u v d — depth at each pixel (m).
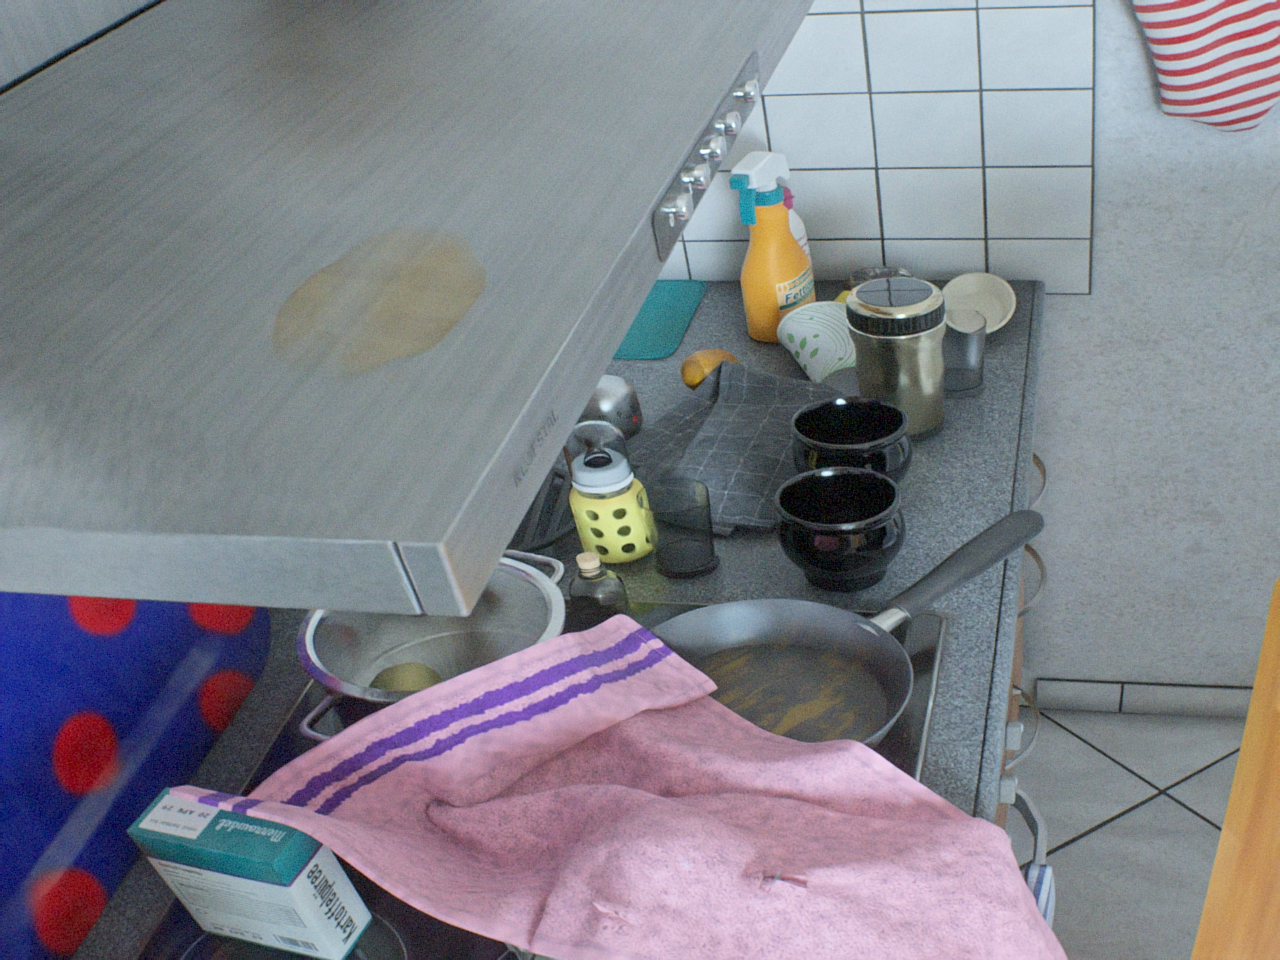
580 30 0.682
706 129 0.609
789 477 1.332
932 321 1.293
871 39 1.462
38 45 0.595
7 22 0.575
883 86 1.498
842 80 1.502
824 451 1.243
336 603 0.401
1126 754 2.066
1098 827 1.962
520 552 1.186
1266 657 0.756
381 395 0.425
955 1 1.416
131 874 1.034
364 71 0.618
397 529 0.379
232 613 1.185
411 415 0.418
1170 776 2.021
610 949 0.836
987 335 1.542
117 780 1.052
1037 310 1.577
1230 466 1.778
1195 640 2.008
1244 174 1.495
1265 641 0.751
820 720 1.081
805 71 1.502
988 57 1.453
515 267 0.492
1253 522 1.835
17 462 0.414
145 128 0.555
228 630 1.180
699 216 1.656
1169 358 1.681
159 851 0.895
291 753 1.118
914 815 0.989
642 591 1.246
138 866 1.040
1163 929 1.806
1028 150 1.519
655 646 1.119
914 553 1.248
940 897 0.908
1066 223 1.574
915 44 1.457
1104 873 1.893
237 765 1.119
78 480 0.407
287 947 0.948
